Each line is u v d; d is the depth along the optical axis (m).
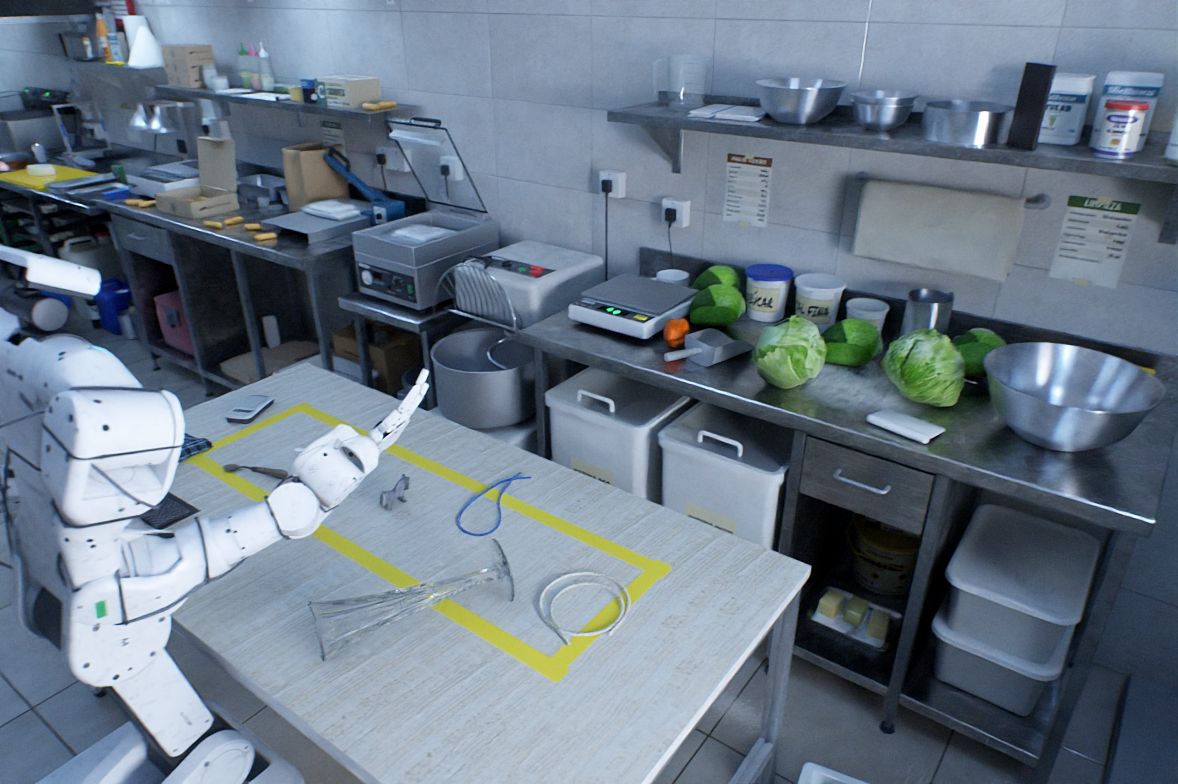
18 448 1.211
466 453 2.096
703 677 1.419
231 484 1.972
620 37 2.569
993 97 2.012
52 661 2.419
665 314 2.345
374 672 1.434
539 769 1.256
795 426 1.939
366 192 3.313
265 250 3.070
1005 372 1.912
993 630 1.985
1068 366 1.906
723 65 2.399
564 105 2.795
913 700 2.083
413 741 1.303
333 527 1.815
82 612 1.151
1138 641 2.290
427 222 3.212
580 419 2.411
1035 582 1.964
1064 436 1.688
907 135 1.968
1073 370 1.902
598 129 2.746
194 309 3.785
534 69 2.814
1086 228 1.992
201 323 3.831
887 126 2.016
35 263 1.104
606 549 1.739
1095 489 1.636
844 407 1.954
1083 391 1.891
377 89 3.221
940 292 2.188
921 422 1.879
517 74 2.865
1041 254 2.076
